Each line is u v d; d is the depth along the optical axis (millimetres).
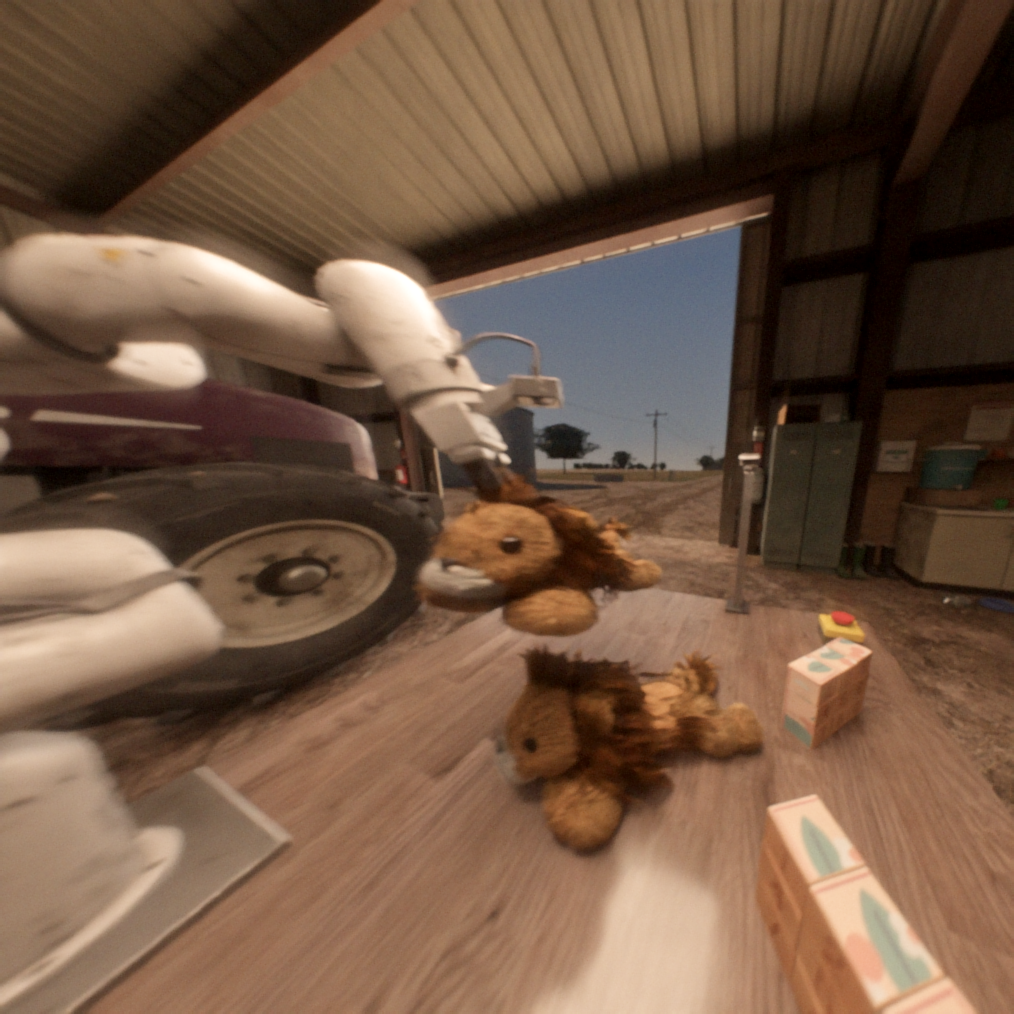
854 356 2923
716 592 2348
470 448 251
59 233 3609
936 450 2460
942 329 2654
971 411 2539
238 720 1127
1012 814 842
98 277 168
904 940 166
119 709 854
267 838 282
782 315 3024
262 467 1083
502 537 245
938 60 1996
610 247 3367
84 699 218
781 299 3000
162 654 242
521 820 308
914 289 2665
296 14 2082
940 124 1994
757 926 238
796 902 201
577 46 2153
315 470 1253
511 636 644
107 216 3545
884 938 167
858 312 2837
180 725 1103
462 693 480
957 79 1792
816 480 2641
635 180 3008
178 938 229
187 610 261
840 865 198
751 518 3330
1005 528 2175
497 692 483
